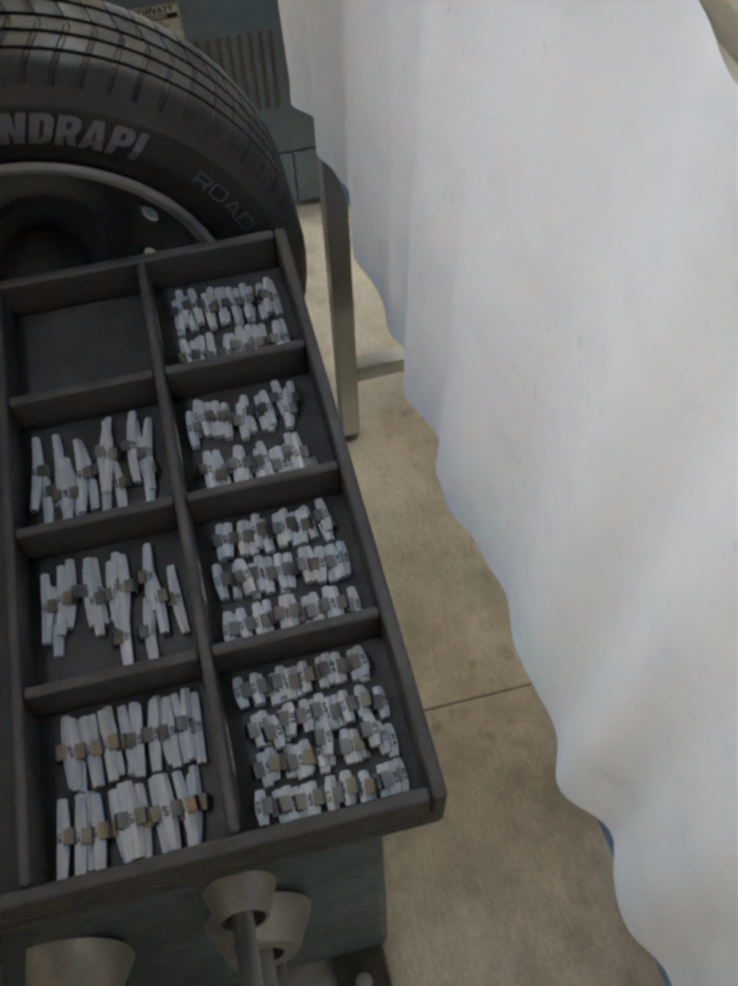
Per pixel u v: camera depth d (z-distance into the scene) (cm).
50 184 116.0
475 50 60.9
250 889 85.2
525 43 51.1
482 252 65.7
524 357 65.4
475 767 162.7
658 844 63.5
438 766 69.6
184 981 129.6
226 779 69.4
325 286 224.9
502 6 54.1
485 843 155.9
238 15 194.8
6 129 92.4
